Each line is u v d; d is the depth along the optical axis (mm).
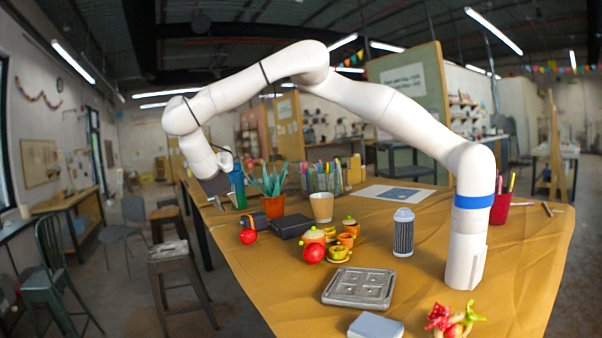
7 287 992
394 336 361
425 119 483
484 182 425
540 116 5853
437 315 339
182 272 2441
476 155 424
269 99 12115
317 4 4754
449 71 4193
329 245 846
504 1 3579
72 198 2839
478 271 455
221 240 981
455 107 4312
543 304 315
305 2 4629
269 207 1185
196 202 1686
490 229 715
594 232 1412
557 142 2177
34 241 2098
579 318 707
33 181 2324
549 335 767
